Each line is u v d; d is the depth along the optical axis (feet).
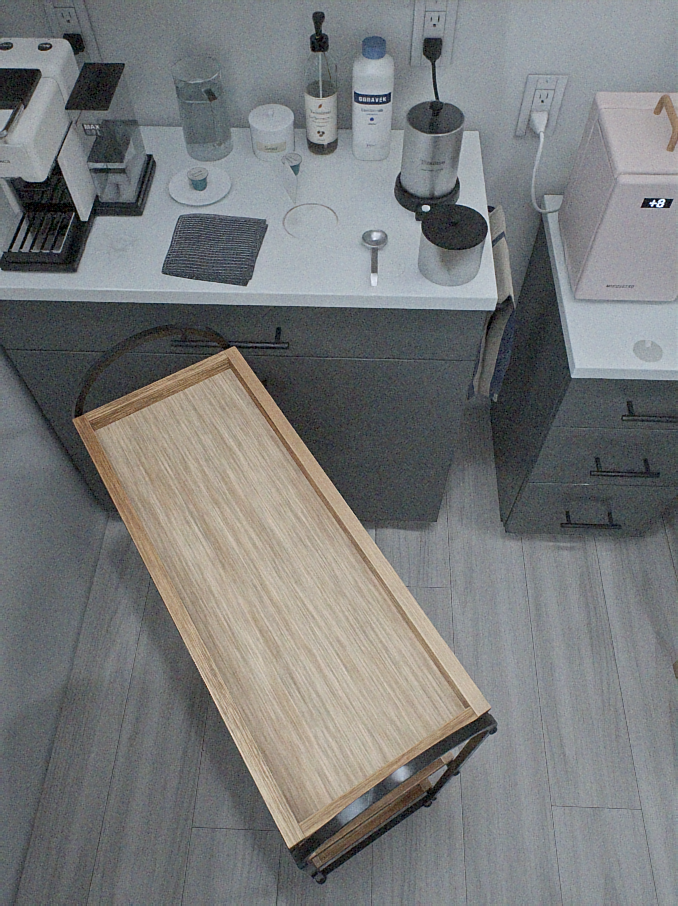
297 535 3.233
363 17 3.855
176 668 5.522
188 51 4.047
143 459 3.464
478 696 2.745
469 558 6.007
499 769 5.107
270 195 4.059
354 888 4.717
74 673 5.507
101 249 3.823
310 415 4.656
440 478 5.278
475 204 4.000
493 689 5.414
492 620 5.710
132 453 3.483
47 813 4.977
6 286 3.677
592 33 3.879
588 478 5.070
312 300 3.670
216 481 3.392
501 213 4.303
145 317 3.923
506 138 4.428
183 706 5.365
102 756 5.177
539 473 5.037
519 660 5.533
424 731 2.766
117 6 3.856
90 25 3.933
